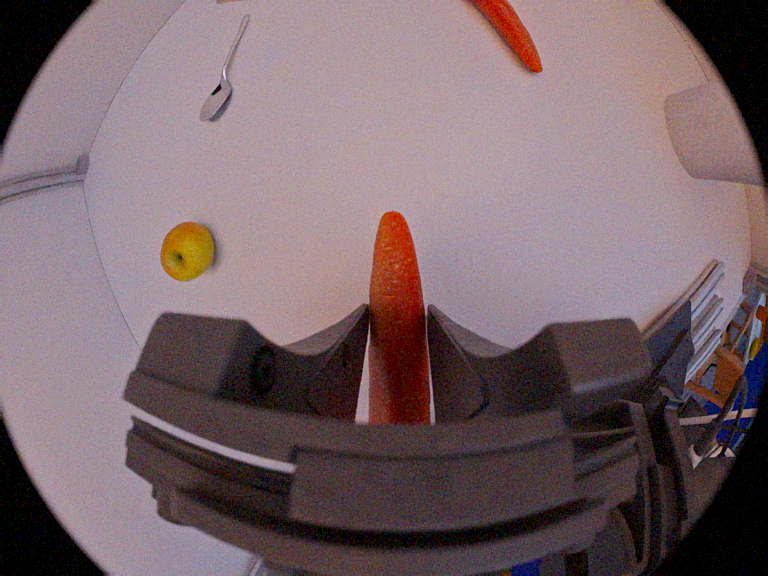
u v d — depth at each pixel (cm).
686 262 18.1
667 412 5.7
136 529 15.9
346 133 23.5
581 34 14.0
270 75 22.6
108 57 15.8
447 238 24.7
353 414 11.0
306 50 21.2
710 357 43.4
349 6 18.6
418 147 22.8
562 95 17.9
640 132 16.2
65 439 14.3
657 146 15.8
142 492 23.6
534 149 20.6
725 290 15.4
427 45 19.2
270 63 22.1
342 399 8.8
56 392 17.3
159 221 30.9
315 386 6.0
